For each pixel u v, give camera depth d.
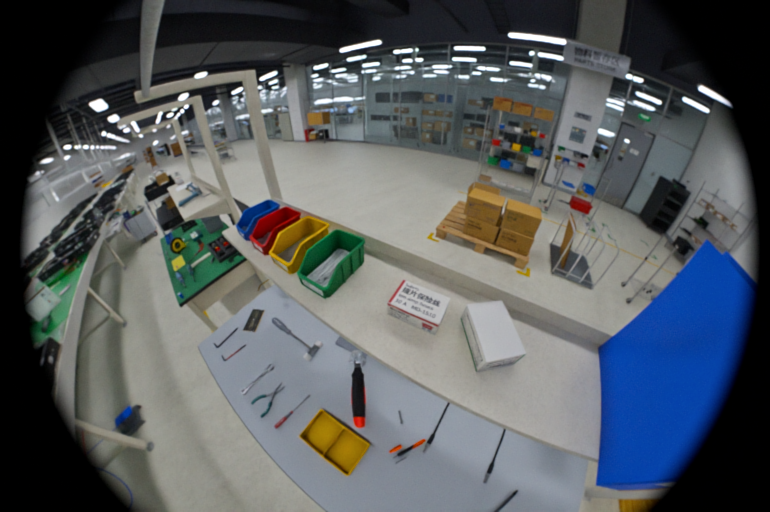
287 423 0.534
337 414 0.577
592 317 1.602
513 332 0.328
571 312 1.684
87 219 1.773
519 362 0.332
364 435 0.527
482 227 2.291
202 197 0.995
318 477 0.413
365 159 5.653
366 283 0.500
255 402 0.572
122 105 3.798
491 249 2.490
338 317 0.423
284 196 3.777
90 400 0.658
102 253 2.372
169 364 1.195
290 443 0.484
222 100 11.000
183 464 0.665
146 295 1.739
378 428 0.546
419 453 0.482
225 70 4.724
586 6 1.774
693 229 1.987
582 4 1.828
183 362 1.244
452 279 0.495
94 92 2.974
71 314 0.614
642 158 2.955
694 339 0.112
